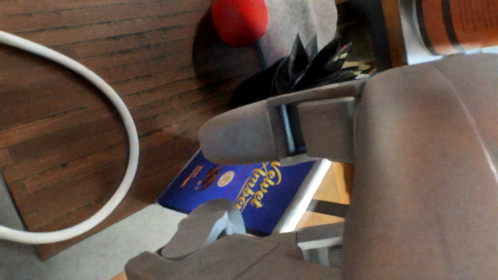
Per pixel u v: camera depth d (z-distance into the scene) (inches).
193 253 3.09
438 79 2.36
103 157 12.07
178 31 14.12
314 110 4.47
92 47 11.85
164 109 13.68
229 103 15.91
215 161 5.42
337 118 4.14
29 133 10.59
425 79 2.46
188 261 2.96
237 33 14.07
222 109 15.64
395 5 21.49
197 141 14.72
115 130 12.36
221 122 5.21
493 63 2.38
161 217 13.65
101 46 12.05
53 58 10.80
